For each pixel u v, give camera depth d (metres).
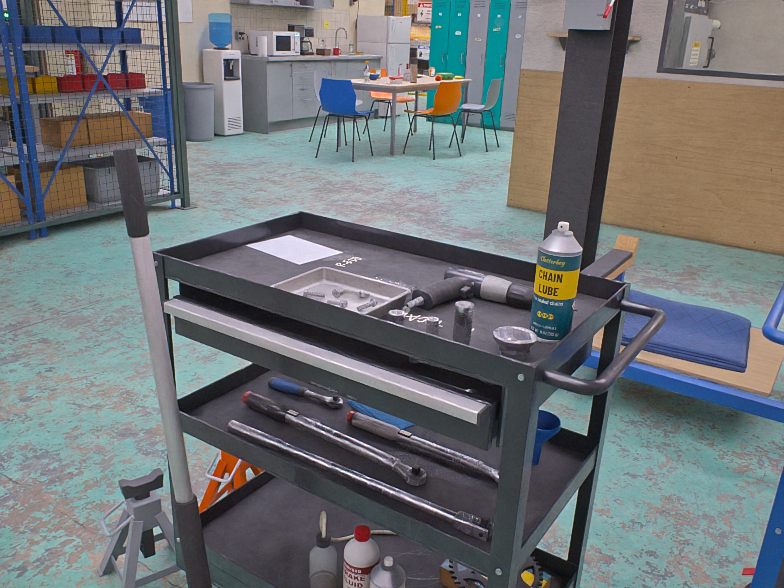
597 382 0.989
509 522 1.079
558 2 5.104
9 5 3.992
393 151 7.673
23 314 3.332
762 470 2.369
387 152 7.969
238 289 1.279
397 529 1.222
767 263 4.577
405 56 10.826
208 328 1.351
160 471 1.727
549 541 1.997
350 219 5.184
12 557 1.854
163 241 4.496
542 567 1.613
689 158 4.899
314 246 1.598
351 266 1.478
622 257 3.044
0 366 2.840
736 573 1.907
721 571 1.912
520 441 1.027
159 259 1.378
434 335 1.067
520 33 9.516
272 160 7.235
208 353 3.025
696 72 4.730
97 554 1.877
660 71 4.851
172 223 4.893
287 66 8.865
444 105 7.550
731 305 3.828
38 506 2.049
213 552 1.563
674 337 2.705
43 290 3.628
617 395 2.821
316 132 9.187
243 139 8.416
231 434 1.488
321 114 9.615
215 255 1.510
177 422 1.233
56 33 4.435
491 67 9.874
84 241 4.429
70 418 2.498
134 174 1.111
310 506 1.782
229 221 5.000
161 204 5.372
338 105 7.228
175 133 5.069
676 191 5.007
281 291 1.219
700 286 4.100
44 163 4.737
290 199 5.689
